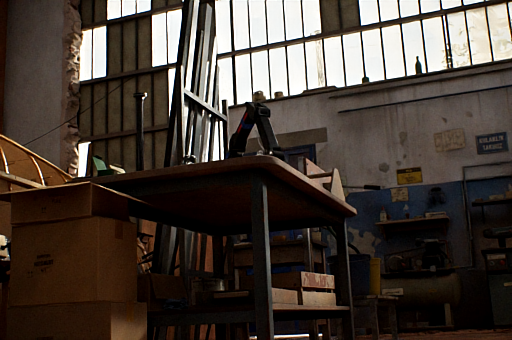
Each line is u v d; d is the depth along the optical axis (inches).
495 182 262.13
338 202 126.73
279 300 100.59
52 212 90.20
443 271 250.87
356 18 310.67
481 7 287.29
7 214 157.00
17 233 92.82
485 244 258.85
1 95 356.09
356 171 283.22
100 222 88.21
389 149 280.02
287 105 300.90
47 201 90.83
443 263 249.01
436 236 266.06
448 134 272.09
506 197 252.60
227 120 207.62
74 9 364.93
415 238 268.84
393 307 171.84
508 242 255.96
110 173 103.48
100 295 86.11
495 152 264.41
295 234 288.39
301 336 289.84
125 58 353.56
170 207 122.93
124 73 349.21
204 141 196.37
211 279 129.47
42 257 90.29
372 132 284.15
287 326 281.50
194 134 190.44
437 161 271.86
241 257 203.83
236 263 204.03
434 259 246.73
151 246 320.93
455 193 266.77
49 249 90.12
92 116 353.02
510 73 268.48
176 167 95.98
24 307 89.62
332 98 293.79
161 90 341.39
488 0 287.91
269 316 89.92
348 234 279.00
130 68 351.08
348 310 136.82
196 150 190.92
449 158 270.38
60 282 88.34
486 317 253.45
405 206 272.83
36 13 366.12
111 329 84.68
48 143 345.14
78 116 356.16
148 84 345.05
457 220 264.40
